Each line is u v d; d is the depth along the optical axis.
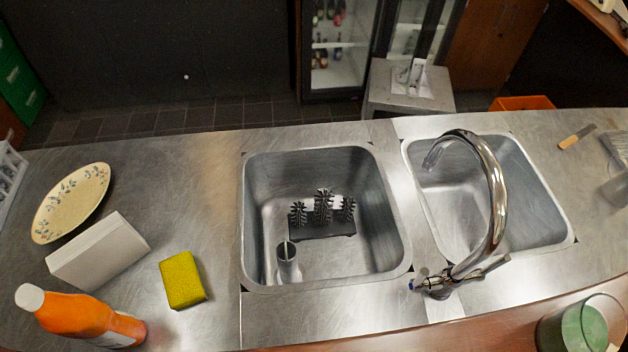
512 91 2.190
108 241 0.518
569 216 0.678
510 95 2.210
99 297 0.559
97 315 0.387
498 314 0.368
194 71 2.053
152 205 0.686
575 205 0.697
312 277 0.831
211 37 1.871
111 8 1.620
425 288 0.529
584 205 0.697
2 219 0.637
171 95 2.187
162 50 1.892
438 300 0.565
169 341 0.519
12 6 1.448
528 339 0.348
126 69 1.959
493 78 2.164
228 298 0.569
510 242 0.866
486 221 0.937
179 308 0.539
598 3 1.212
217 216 0.672
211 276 0.593
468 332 0.357
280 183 0.903
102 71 1.938
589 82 1.536
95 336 0.406
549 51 1.794
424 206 0.693
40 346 0.492
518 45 1.938
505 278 0.593
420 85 1.540
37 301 0.313
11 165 0.687
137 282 0.580
